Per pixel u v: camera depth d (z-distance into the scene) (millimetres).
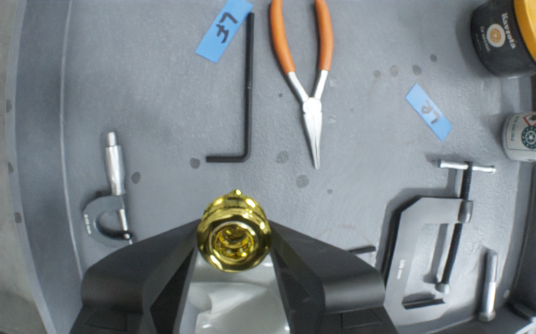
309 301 102
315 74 245
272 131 246
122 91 228
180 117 236
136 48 225
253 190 249
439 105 261
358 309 68
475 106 267
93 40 219
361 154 256
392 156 260
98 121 228
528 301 274
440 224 275
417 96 256
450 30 255
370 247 265
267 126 245
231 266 111
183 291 101
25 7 150
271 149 247
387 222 267
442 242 278
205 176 243
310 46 242
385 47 249
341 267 77
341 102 250
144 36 225
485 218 283
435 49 255
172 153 238
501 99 271
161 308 92
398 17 247
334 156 254
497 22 211
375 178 260
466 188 255
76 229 234
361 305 68
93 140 229
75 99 223
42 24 176
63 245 217
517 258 301
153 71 229
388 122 256
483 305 286
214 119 239
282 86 243
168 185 241
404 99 256
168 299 95
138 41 225
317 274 73
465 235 282
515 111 275
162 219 243
